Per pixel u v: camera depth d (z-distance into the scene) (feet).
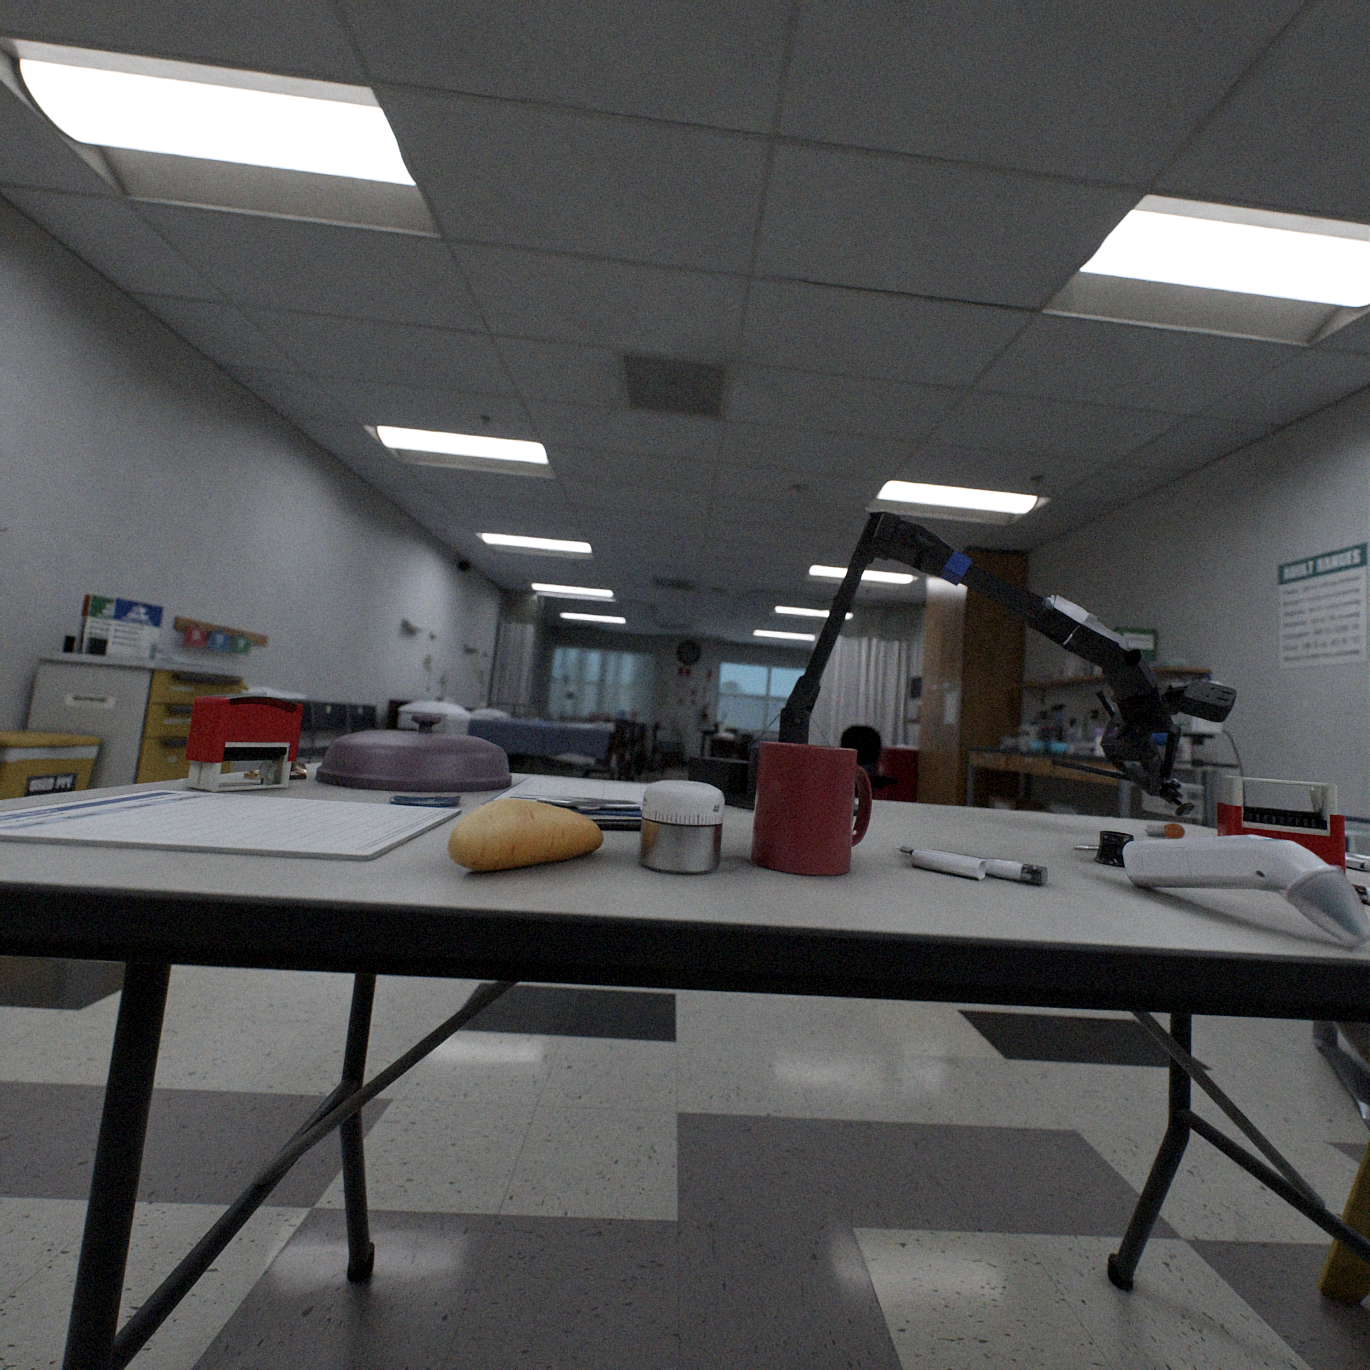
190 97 6.699
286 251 8.648
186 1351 2.633
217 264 9.031
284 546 14.348
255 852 1.328
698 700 43.099
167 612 11.254
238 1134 3.938
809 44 5.517
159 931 1.045
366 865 1.318
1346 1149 4.746
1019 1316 3.116
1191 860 1.596
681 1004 6.277
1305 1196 2.436
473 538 22.573
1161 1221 3.842
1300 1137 4.853
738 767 3.147
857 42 5.470
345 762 2.486
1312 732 10.066
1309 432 10.547
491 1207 3.526
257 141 6.997
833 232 7.555
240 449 12.701
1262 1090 5.522
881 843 2.143
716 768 3.208
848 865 1.627
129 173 7.737
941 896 1.460
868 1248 3.456
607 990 6.459
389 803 2.134
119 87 6.655
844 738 19.586
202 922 1.051
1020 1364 2.872
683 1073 5.039
